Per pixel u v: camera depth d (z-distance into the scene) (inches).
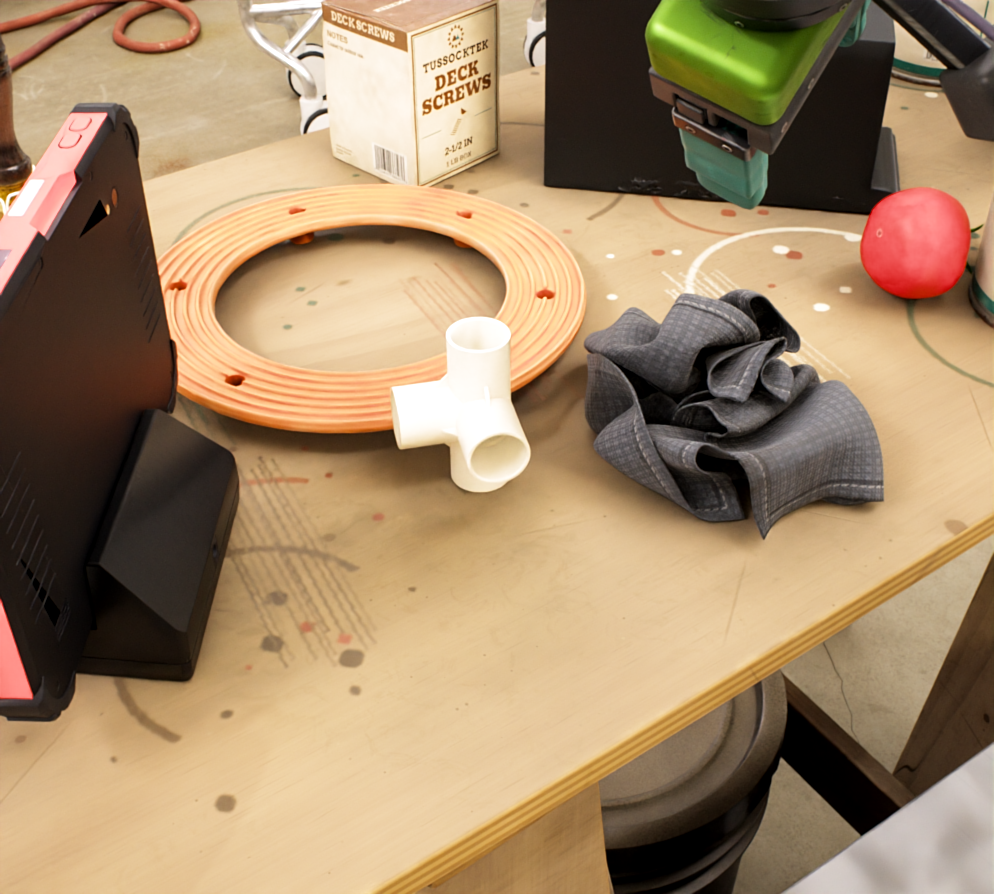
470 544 23.84
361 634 22.10
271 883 18.35
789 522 24.23
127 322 22.34
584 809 23.20
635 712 20.73
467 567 23.36
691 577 23.11
